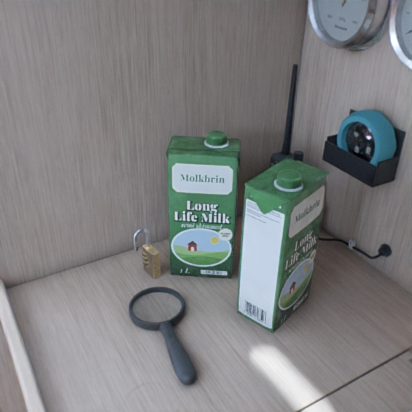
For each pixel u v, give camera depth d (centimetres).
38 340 58.1
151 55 61.7
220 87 69.3
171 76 64.5
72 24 55.2
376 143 60.7
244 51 68.7
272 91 74.6
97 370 54.5
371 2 56.5
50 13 53.5
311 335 59.6
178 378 52.9
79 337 58.6
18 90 55.4
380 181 62.7
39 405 48.2
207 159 59.3
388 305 64.5
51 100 57.8
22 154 59.0
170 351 55.4
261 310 59.2
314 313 62.9
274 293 56.6
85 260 70.9
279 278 55.3
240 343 58.3
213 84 68.5
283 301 58.4
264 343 58.3
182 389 52.5
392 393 52.5
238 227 80.0
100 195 67.2
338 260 72.8
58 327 60.0
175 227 64.7
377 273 70.3
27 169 60.2
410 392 52.7
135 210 71.4
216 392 52.2
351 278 69.2
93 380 53.3
